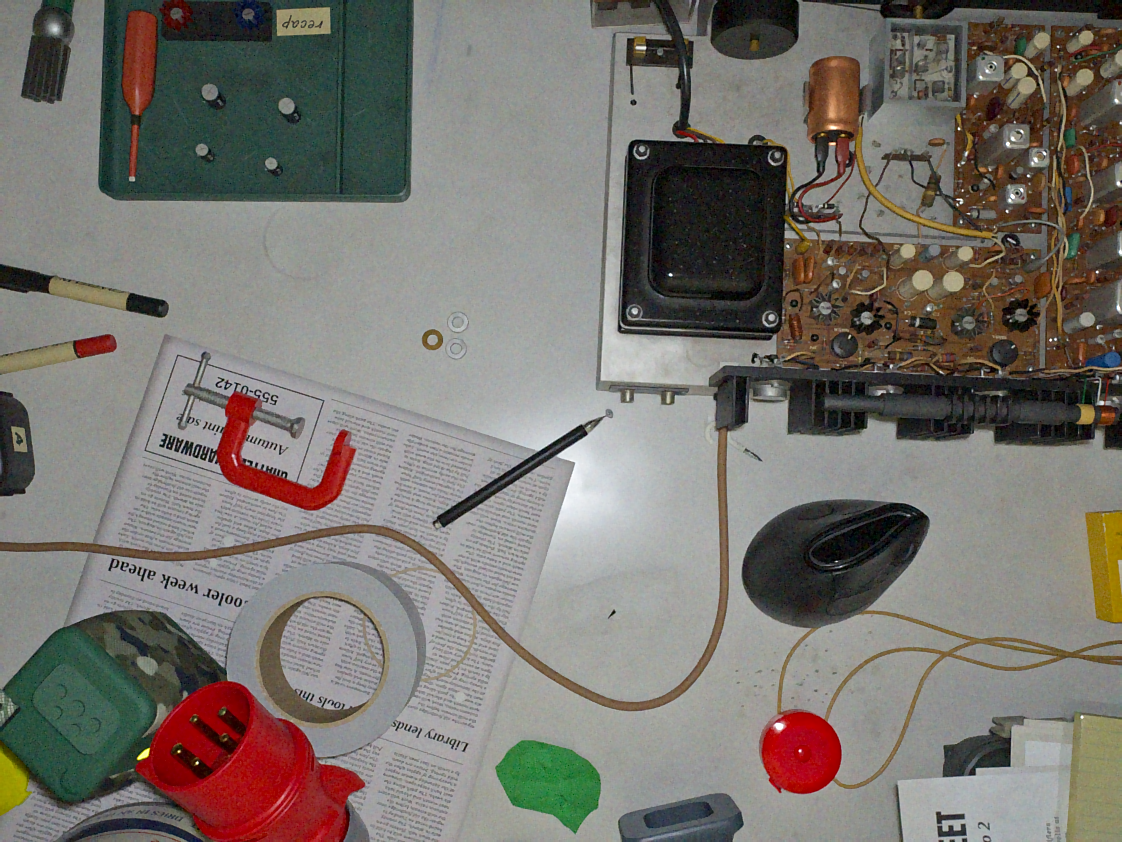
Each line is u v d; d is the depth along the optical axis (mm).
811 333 623
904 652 669
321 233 691
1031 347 623
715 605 672
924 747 665
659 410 681
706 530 675
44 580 674
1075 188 630
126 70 676
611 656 669
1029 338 623
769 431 680
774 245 601
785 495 677
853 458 679
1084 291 625
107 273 689
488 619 665
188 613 672
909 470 678
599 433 680
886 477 678
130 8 700
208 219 691
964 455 679
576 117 696
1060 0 631
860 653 669
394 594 624
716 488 677
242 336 685
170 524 676
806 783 646
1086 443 679
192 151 692
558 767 660
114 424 681
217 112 691
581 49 700
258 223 691
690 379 628
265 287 688
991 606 671
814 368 603
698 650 669
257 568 674
